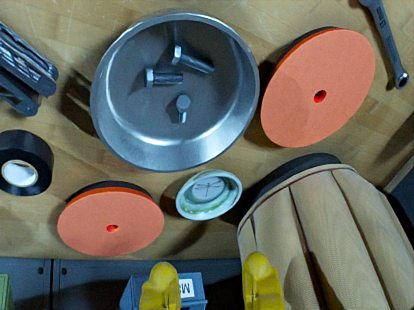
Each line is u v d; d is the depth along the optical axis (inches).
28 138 10.26
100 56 9.59
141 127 11.57
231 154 15.67
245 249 17.36
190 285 15.80
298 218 15.64
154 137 12.08
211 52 10.47
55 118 10.51
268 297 9.04
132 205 14.39
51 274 16.72
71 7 8.13
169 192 16.18
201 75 11.01
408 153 23.07
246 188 18.46
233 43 10.24
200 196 16.77
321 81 12.77
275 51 12.01
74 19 8.41
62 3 7.94
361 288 12.29
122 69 9.66
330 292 12.82
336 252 13.24
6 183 10.65
